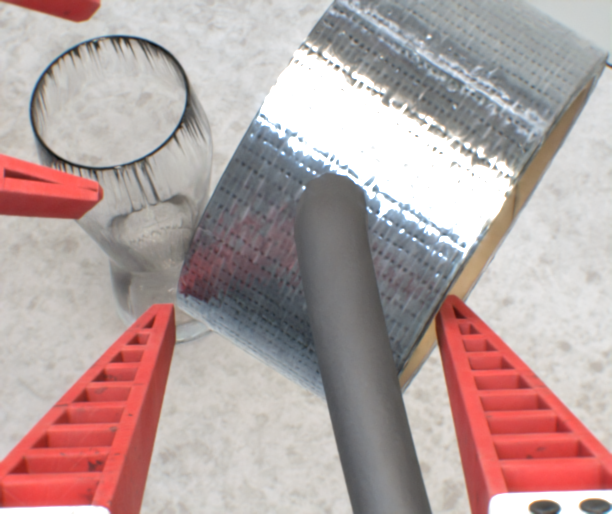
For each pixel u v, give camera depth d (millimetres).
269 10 850
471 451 284
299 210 126
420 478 117
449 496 722
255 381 756
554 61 351
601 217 777
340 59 342
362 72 341
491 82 343
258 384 756
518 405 301
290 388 753
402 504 115
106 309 781
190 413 752
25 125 833
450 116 339
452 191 336
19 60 851
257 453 740
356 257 120
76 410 302
